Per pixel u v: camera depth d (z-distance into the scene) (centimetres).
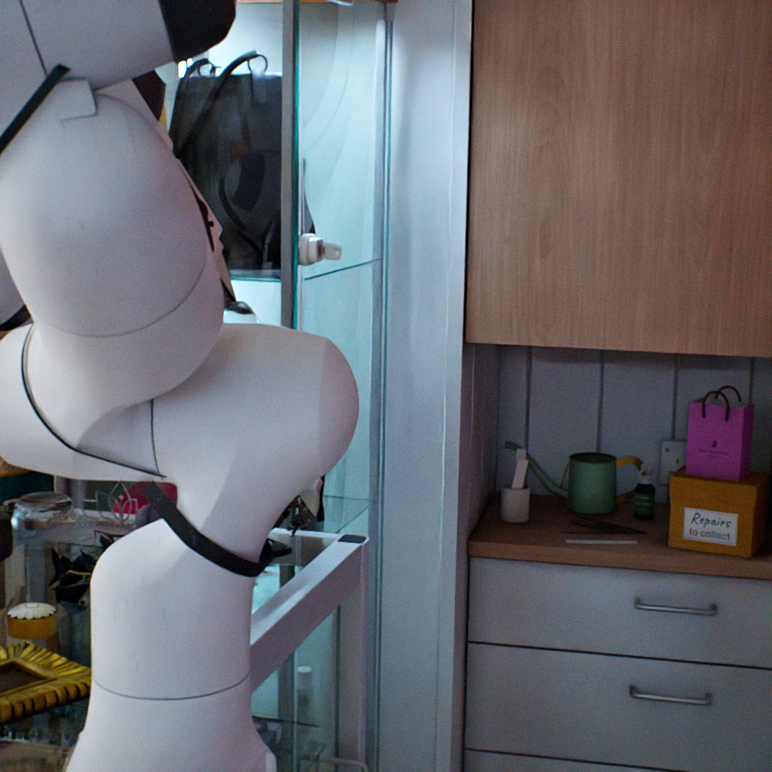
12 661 138.1
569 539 254.2
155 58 74.7
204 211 129.7
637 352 277.3
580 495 271.0
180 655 97.2
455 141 228.9
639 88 222.8
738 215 222.8
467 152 228.8
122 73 74.7
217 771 97.9
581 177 226.8
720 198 223.0
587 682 253.4
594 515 270.5
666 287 226.8
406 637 244.6
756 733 248.7
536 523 264.2
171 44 73.9
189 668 97.6
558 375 281.1
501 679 256.6
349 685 188.6
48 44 71.2
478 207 230.9
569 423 282.2
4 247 76.6
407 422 238.4
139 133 74.0
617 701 252.9
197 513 95.4
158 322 80.3
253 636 150.7
